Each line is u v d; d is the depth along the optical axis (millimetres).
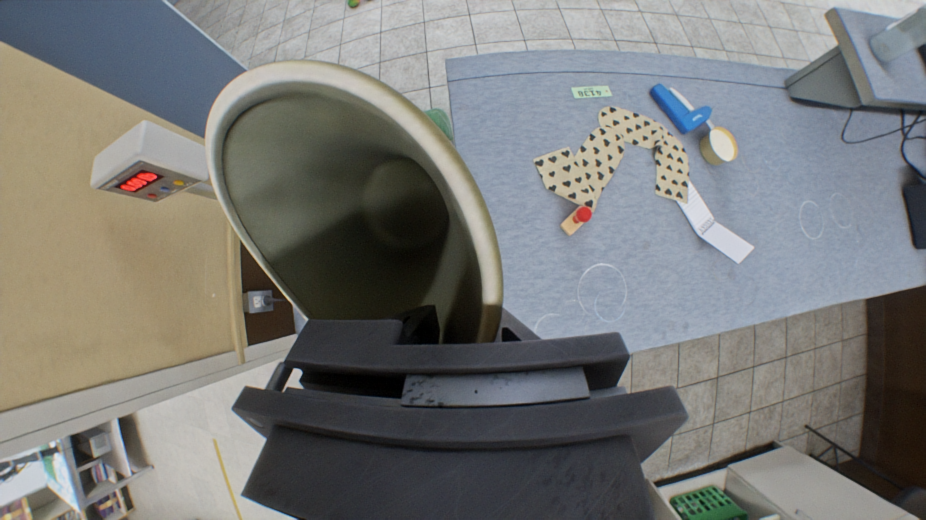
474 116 518
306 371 72
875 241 353
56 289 264
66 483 1127
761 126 420
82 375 285
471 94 520
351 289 194
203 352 578
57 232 268
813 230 391
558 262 487
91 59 329
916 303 726
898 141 337
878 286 348
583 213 415
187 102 607
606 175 476
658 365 1262
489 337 85
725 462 1134
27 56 197
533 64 505
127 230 400
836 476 678
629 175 472
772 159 415
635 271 465
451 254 149
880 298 912
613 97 479
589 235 480
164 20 474
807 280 392
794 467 834
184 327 532
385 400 62
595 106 484
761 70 418
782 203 409
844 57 265
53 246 262
